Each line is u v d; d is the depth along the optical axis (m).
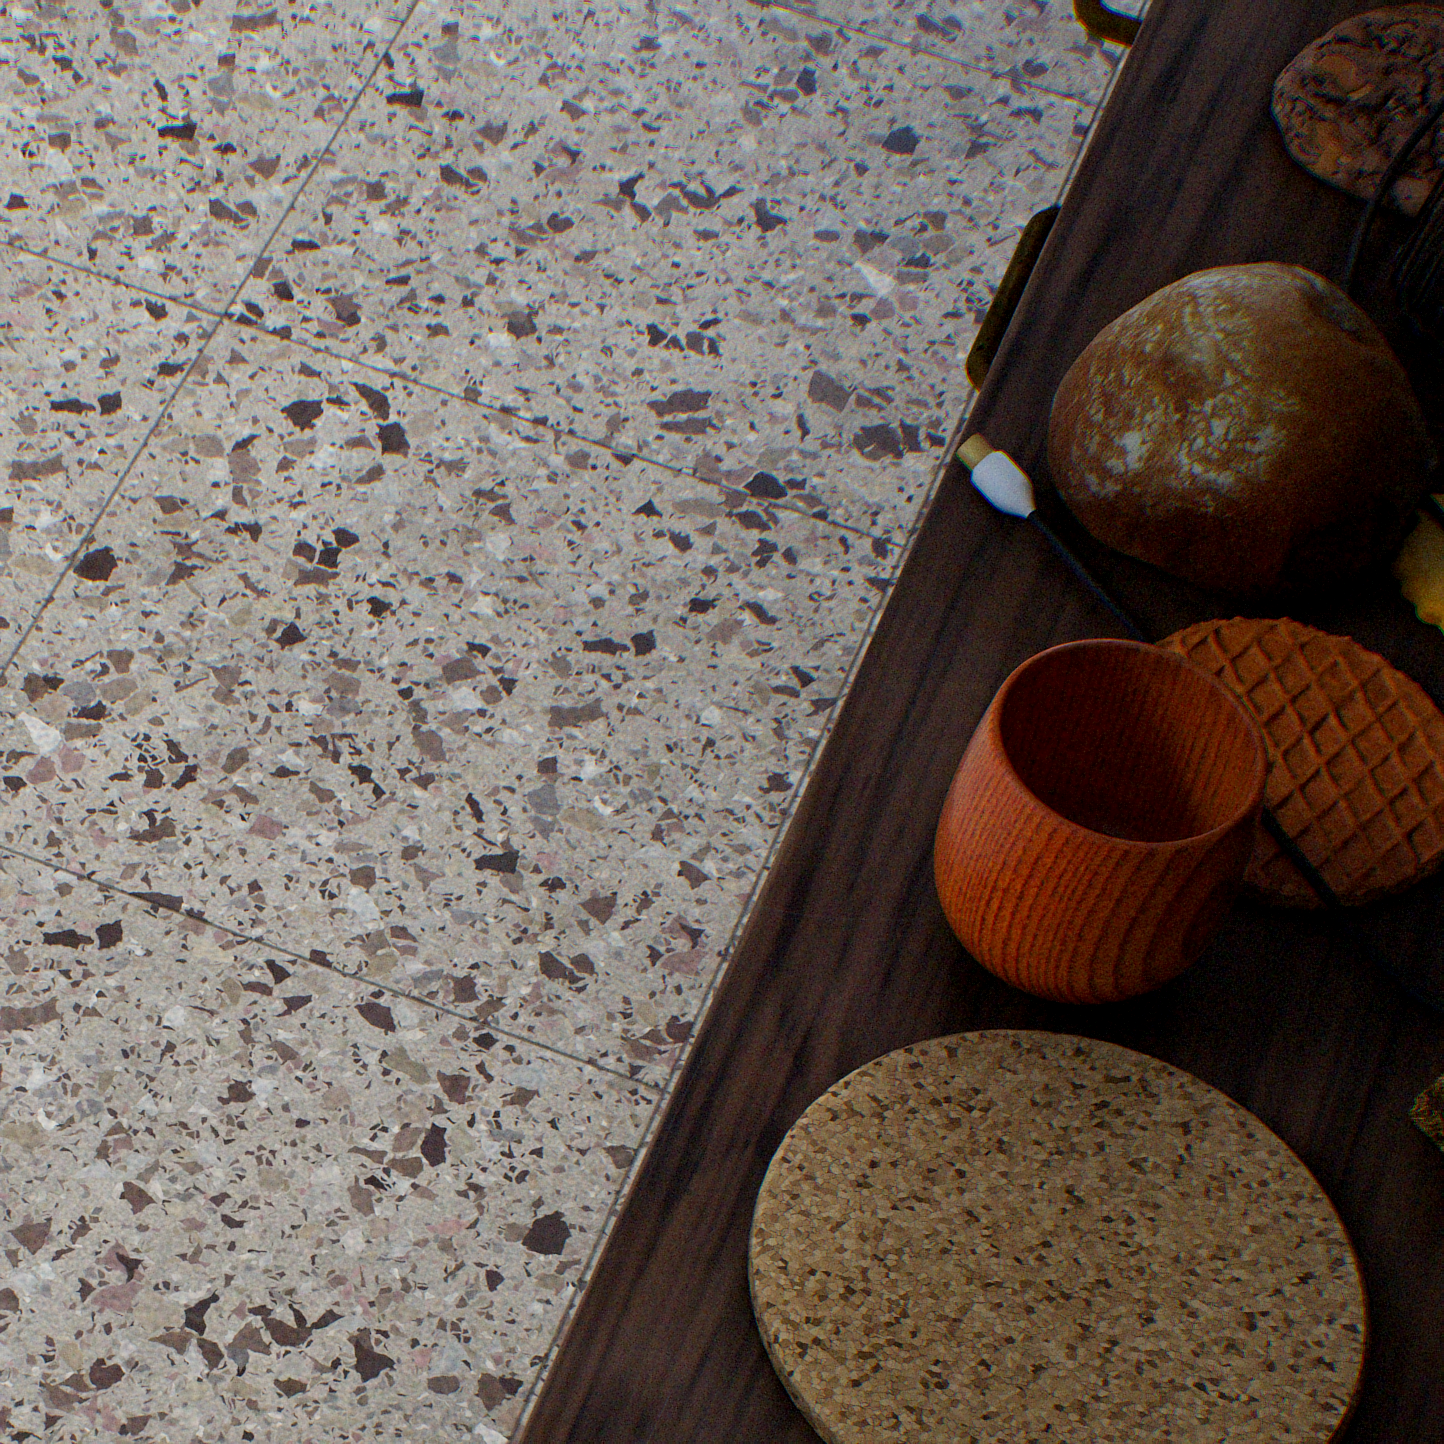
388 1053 1.861
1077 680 0.966
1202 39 1.205
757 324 2.166
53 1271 1.778
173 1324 1.766
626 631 2.027
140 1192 1.806
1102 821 1.000
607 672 2.010
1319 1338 0.919
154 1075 1.845
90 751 1.958
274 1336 1.766
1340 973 0.996
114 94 2.242
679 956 1.906
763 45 2.303
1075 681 0.966
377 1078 1.852
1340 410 1.036
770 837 1.953
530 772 1.968
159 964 1.883
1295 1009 0.988
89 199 2.190
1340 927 1.004
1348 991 0.992
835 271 2.195
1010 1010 0.982
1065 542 1.077
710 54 2.296
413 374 2.126
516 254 2.186
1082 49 2.320
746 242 2.204
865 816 1.016
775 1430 0.906
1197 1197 0.940
